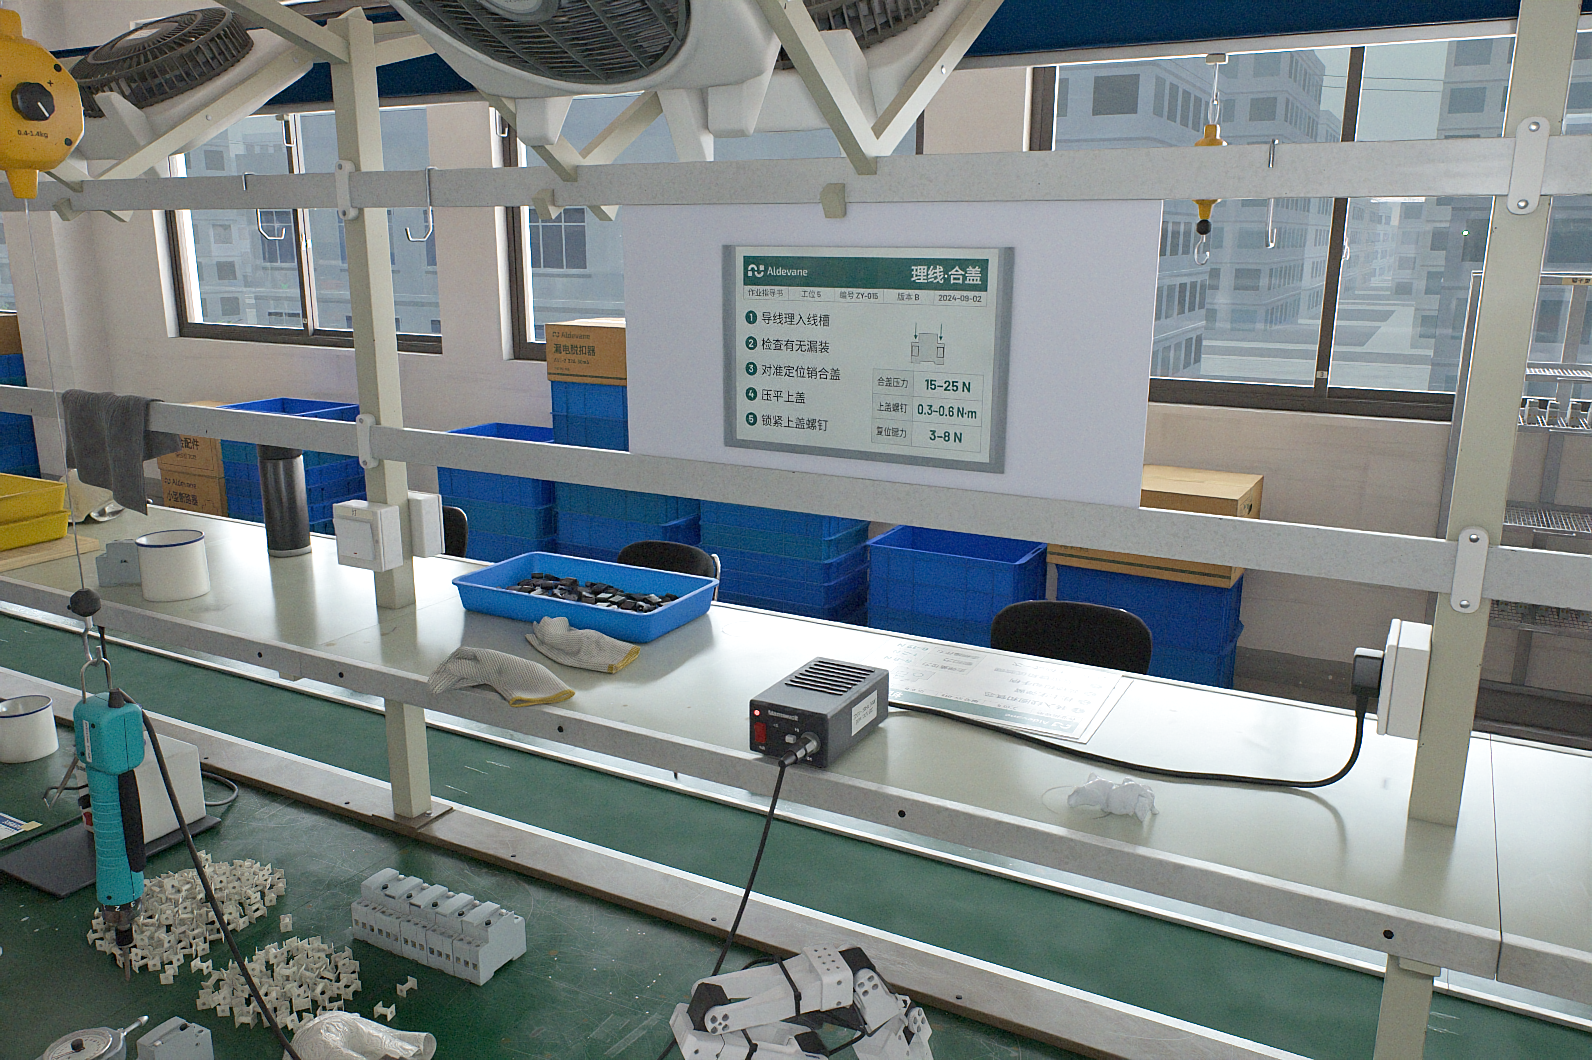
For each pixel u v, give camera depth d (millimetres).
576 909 1560
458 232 5858
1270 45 1627
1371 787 1153
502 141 5707
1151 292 1098
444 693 1400
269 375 6740
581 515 5162
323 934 1503
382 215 1586
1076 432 1159
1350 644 4276
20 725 1974
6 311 8059
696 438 1373
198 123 1999
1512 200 945
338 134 1552
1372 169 989
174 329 7131
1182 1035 1300
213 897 1033
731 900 1560
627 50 1072
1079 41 1752
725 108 1095
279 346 6650
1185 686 1408
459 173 1454
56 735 2037
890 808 1137
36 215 7071
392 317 1622
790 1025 1082
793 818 1795
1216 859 1019
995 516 1213
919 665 1469
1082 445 1159
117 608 1687
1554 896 963
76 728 968
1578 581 981
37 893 1593
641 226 1349
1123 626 2685
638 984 1405
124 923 1019
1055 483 1180
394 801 1779
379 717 2177
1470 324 3496
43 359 7344
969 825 1099
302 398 6649
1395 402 4150
